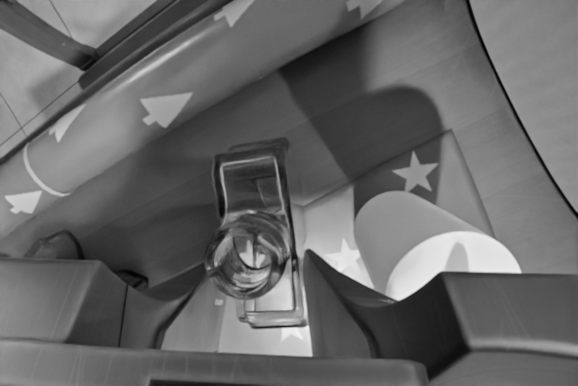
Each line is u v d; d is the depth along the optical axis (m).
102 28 0.920
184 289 0.091
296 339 0.249
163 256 0.249
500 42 0.158
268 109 0.204
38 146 0.198
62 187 0.213
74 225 0.255
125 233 0.249
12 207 0.217
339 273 0.111
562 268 0.200
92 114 0.184
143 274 0.257
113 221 0.248
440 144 0.192
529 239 0.198
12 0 0.390
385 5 0.155
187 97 0.177
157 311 0.065
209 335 0.116
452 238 0.110
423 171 0.198
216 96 0.182
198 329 0.098
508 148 0.185
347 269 0.226
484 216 0.199
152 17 0.501
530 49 0.150
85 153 0.195
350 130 0.199
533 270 0.203
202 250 0.241
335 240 0.221
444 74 0.180
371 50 0.184
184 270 0.249
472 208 0.199
